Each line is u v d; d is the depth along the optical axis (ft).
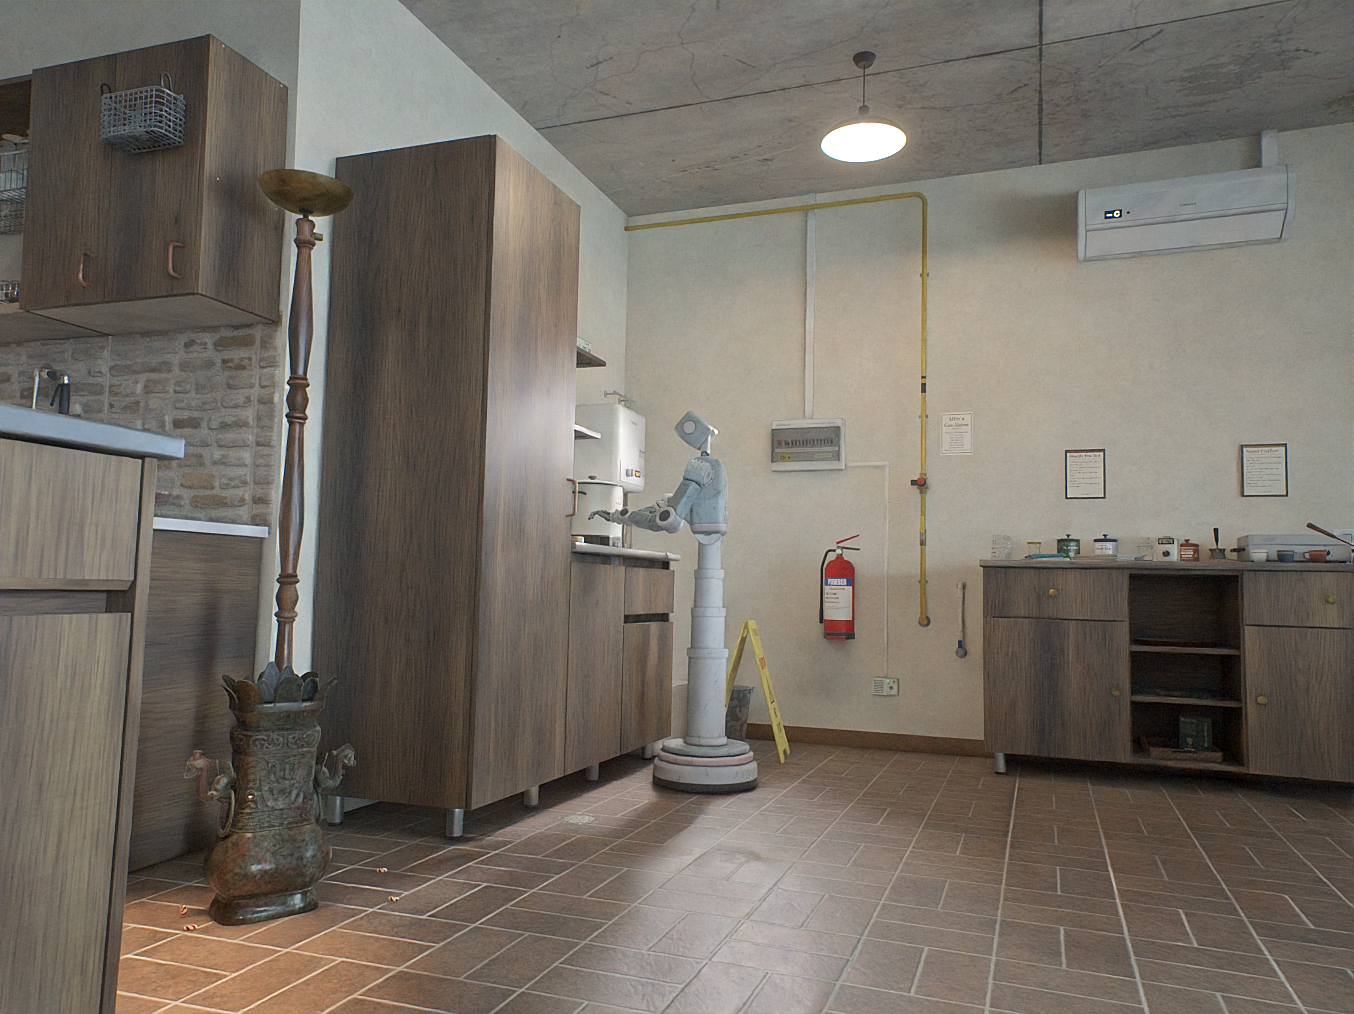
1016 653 13.429
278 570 9.632
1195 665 14.091
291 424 8.795
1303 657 12.299
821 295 16.498
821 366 16.398
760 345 16.798
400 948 6.617
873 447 15.988
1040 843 9.840
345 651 9.861
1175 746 13.945
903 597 15.630
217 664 9.097
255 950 6.562
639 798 11.452
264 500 9.658
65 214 9.490
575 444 15.311
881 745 15.527
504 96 13.647
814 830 10.103
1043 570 13.397
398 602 9.693
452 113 12.550
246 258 9.379
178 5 10.604
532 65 12.833
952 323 15.715
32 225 9.629
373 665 9.733
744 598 16.533
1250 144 14.474
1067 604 13.260
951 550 15.435
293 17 10.052
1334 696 12.159
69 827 3.765
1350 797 12.806
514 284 10.043
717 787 11.778
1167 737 14.096
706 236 17.308
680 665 16.830
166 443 4.090
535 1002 5.796
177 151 9.064
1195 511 14.315
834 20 11.704
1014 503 15.170
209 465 9.957
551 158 15.068
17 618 3.578
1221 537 14.176
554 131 14.632
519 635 10.085
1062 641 13.243
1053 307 15.210
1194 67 12.656
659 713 13.763
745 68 12.783
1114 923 7.490
